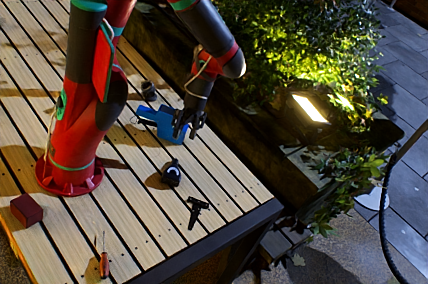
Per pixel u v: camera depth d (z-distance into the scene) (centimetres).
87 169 125.1
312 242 240.8
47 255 109.2
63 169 121.0
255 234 158.5
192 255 123.0
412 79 462.0
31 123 140.7
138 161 143.4
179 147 155.1
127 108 161.8
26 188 121.8
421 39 573.6
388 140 223.5
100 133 113.6
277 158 194.2
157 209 131.2
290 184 192.6
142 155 146.1
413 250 262.7
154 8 249.3
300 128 207.0
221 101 208.6
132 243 119.7
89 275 108.9
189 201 137.3
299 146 194.5
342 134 205.4
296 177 185.1
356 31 189.6
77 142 113.6
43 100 150.5
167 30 234.9
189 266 120.7
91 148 117.2
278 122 205.5
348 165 195.7
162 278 114.7
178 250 122.7
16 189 120.5
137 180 137.2
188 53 223.9
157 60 244.0
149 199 133.0
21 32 175.7
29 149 134.0
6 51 163.8
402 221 279.9
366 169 188.3
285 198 197.5
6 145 130.8
